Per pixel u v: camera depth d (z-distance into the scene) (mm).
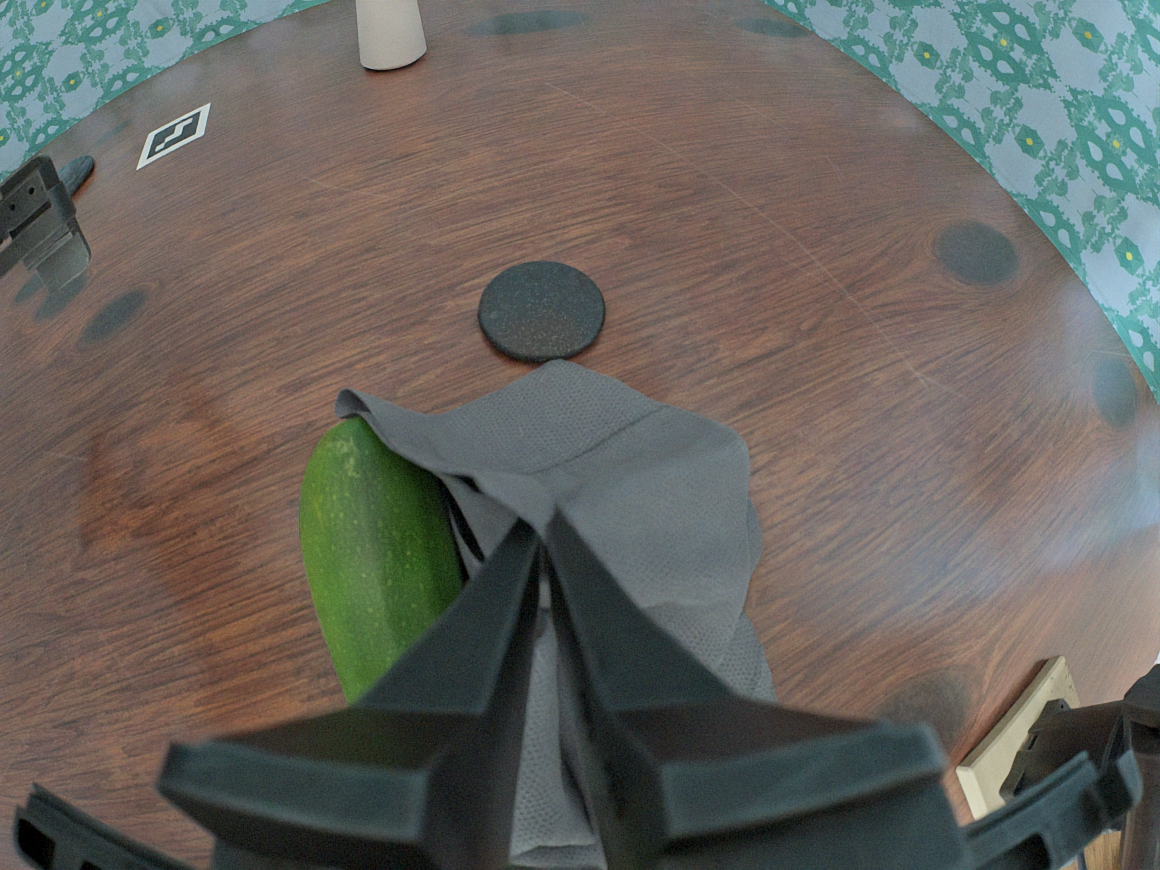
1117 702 113
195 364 225
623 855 55
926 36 345
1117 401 258
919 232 303
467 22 406
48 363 220
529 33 394
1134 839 54
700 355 241
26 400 208
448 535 163
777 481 216
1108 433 244
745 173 308
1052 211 319
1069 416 246
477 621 73
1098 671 173
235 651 170
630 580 132
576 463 190
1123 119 200
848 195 310
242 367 225
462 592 79
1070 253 318
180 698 157
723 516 172
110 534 182
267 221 270
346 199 279
